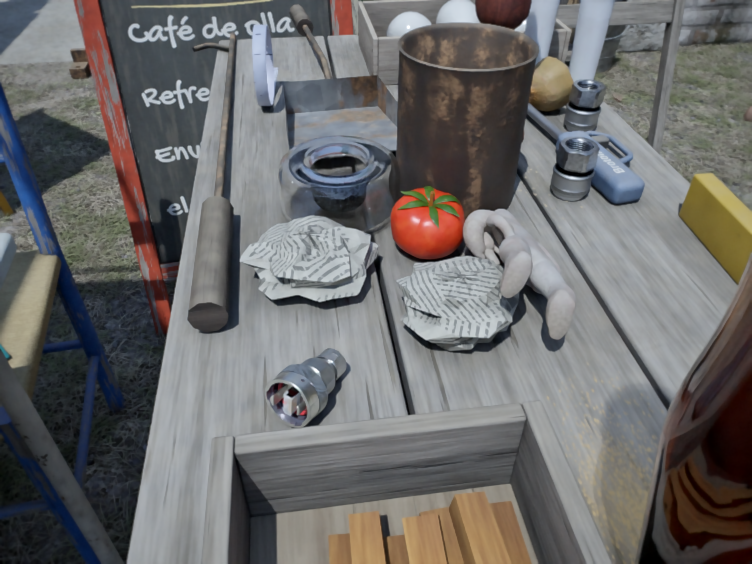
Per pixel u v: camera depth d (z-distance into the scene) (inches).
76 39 124.27
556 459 9.94
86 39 46.30
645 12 44.63
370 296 16.61
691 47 122.03
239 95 27.09
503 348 15.12
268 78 26.93
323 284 15.56
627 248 18.36
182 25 47.57
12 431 29.86
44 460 27.14
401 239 17.21
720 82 107.96
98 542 32.19
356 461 10.67
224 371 14.49
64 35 126.16
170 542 11.25
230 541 8.97
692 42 121.91
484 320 14.22
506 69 16.14
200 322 15.12
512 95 16.85
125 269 65.53
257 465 10.33
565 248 18.78
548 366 14.66
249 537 11.05
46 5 142.65
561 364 14.71
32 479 32.58
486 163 17.92
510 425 10.64
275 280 16.00
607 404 13.78
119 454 48.16
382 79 27.81
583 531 8.99
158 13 46.85
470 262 15.76
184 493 12.02
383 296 17.71
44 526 43.51
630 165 22.32
